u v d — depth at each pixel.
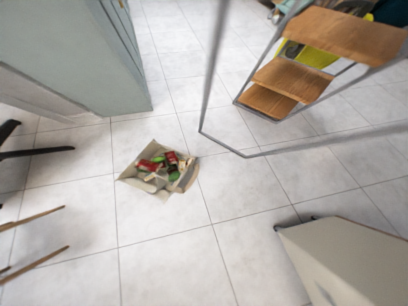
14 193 0.585
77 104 0.611
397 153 0.741
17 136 0.703
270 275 0.497
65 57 0.382
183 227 0.553
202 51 1.086
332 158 0.713
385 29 0.414
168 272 0.490
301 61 0.754
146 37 1.144
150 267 0.494
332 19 0.430
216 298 0.465
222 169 0.665
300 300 0.470
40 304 0.444
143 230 0.543
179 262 0.503
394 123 0.833
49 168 0.637
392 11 1.020
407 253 0.308
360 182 0.662
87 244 0.517
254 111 0.802
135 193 0.603
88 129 0.736
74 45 0.355
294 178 0.659
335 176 0.671
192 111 0.816
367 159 0.718
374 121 0.834
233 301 0.463
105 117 0.774
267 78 0.608
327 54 0.710
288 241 0.435
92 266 0.490
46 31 0.313
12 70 0.391
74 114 0.669
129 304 0.451
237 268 0.502
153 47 1.086
